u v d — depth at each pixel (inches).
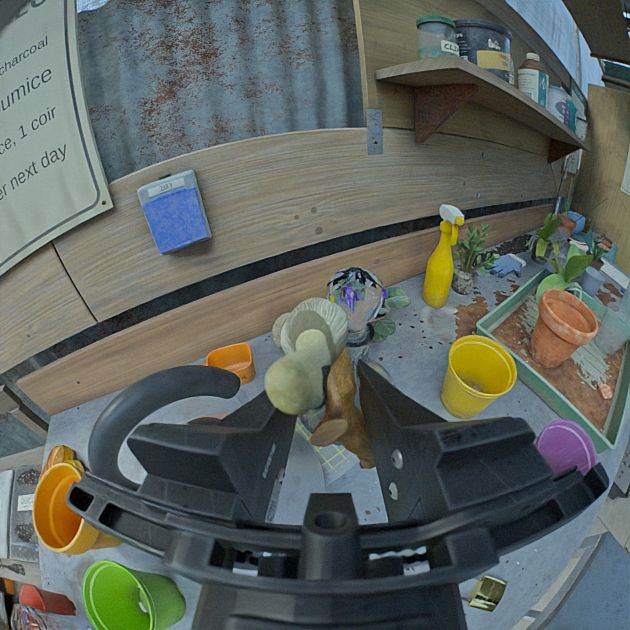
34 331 12.46
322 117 18.28
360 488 12.18
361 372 4.26
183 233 13.72
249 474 2.31
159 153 14.80
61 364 14.24
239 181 15.40
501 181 27.16
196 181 12.97
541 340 15.24
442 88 13.07
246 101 14.92
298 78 15.43
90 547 5.78
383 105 15.71
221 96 14.20
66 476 8.48
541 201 44.79
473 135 20.71
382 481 3.18
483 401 12.11
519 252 31.38
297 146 15.55
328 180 18.13
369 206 21.12
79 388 16.18
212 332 20.11
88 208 10.88
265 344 21.90
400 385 17.36
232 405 17.31
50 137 6.94
